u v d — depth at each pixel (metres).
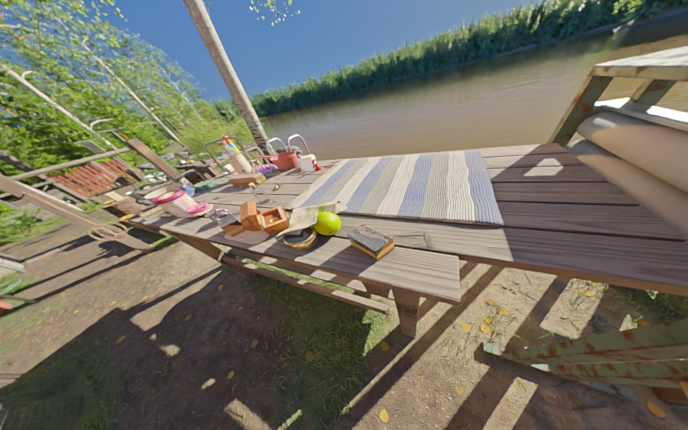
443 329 0.803
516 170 0.488
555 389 0.600
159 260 1.780
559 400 0.580
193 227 0.629
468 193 0.433
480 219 0.355
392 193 0.514
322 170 0.835
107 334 1.177
